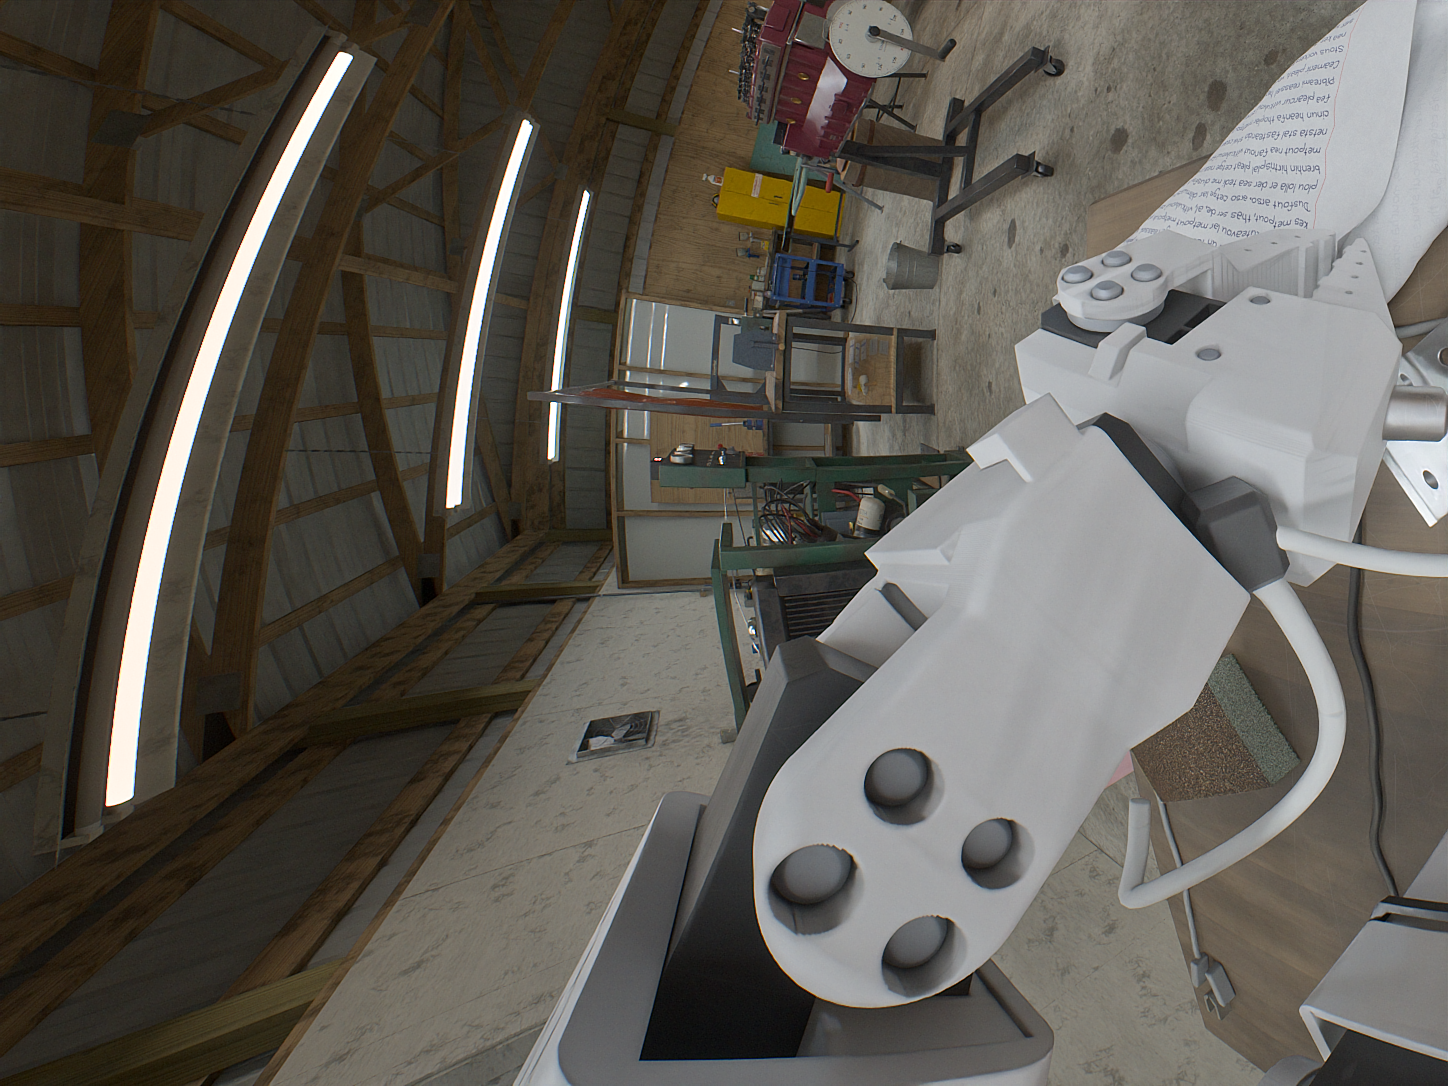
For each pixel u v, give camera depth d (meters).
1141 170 1.623
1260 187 0.210
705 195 4.160
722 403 1.760
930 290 2.647
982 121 2.580
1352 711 0.163
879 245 3.692
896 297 3.110
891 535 0.061
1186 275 0.110
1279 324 0.096
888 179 2.456
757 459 1.331
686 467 0.932
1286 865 0.154
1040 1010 0.479
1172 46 1.670
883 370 2.361
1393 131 0.178
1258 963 0.139
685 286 3.783
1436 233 0.174
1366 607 0.172
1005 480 0.053
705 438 2.708
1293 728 0.174
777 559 0.639
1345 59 0.200
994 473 0.061
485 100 1.835
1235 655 0.197
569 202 2.635
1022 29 2.518
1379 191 0.176
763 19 1.084
